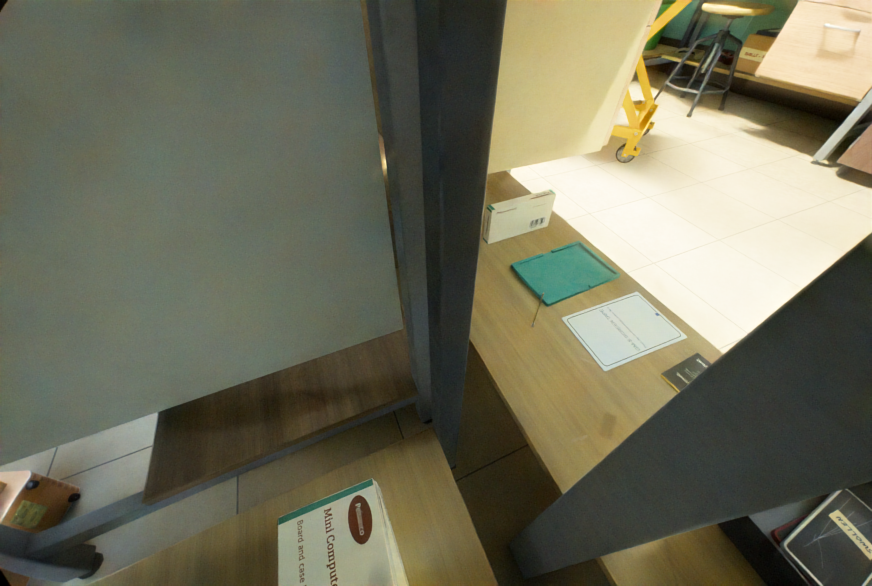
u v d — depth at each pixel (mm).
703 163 1533
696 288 972
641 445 191
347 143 281
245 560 395
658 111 2006
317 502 357
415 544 406
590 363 608
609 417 539
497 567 531
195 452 493
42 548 433
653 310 698
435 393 406
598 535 267
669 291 962
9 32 176
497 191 1024
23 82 191
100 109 210
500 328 660
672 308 917
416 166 281
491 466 632
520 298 717
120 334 314
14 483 520
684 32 2415
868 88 1331
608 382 582
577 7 647
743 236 1151
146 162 235
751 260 1063
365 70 251
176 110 223
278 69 230
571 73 734
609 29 704
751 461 136
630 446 200
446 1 133
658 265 1040
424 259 360
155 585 381
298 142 265
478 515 578
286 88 239
